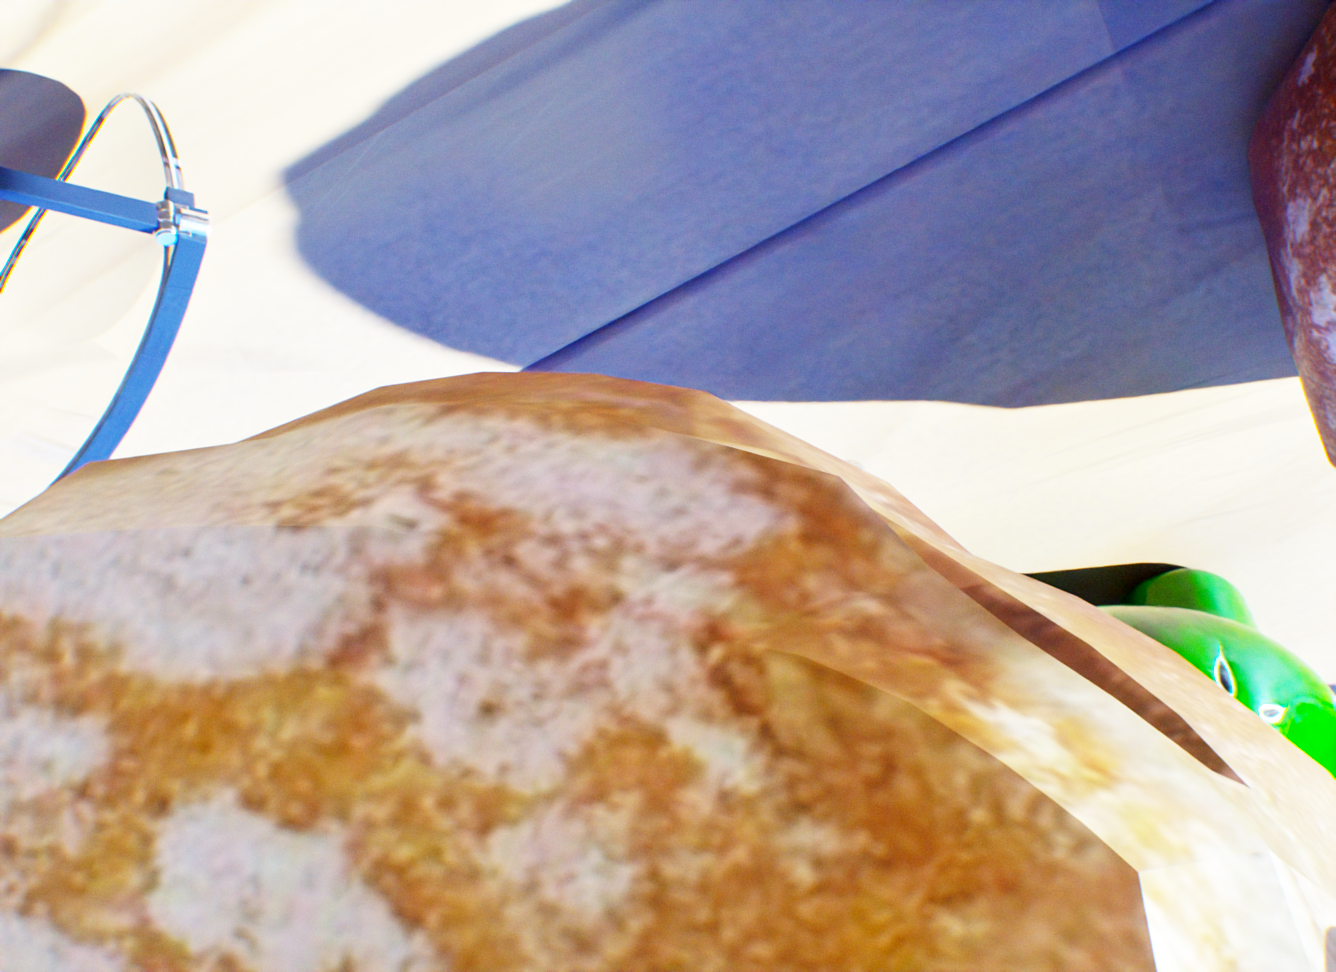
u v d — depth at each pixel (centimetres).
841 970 12.6
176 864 14.0
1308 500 52.5
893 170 45.0
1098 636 14.1
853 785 12.8
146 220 37.8
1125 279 47.5
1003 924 12.3
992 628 13.4
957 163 45.1
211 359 45.6
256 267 44.3
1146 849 12.4
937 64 43.5
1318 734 50.6
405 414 14.8
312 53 41.5
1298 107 43.1
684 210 44.9
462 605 13.9
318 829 13.8
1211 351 49.1
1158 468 51.2
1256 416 50.6
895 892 12.6
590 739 13.4
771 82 43.2
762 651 13.2
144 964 13.9
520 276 45.3
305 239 44.1
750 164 44.4
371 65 41.8
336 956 13.5
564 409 14.6
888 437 49.5
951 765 12.7
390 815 13.7
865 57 43.2
